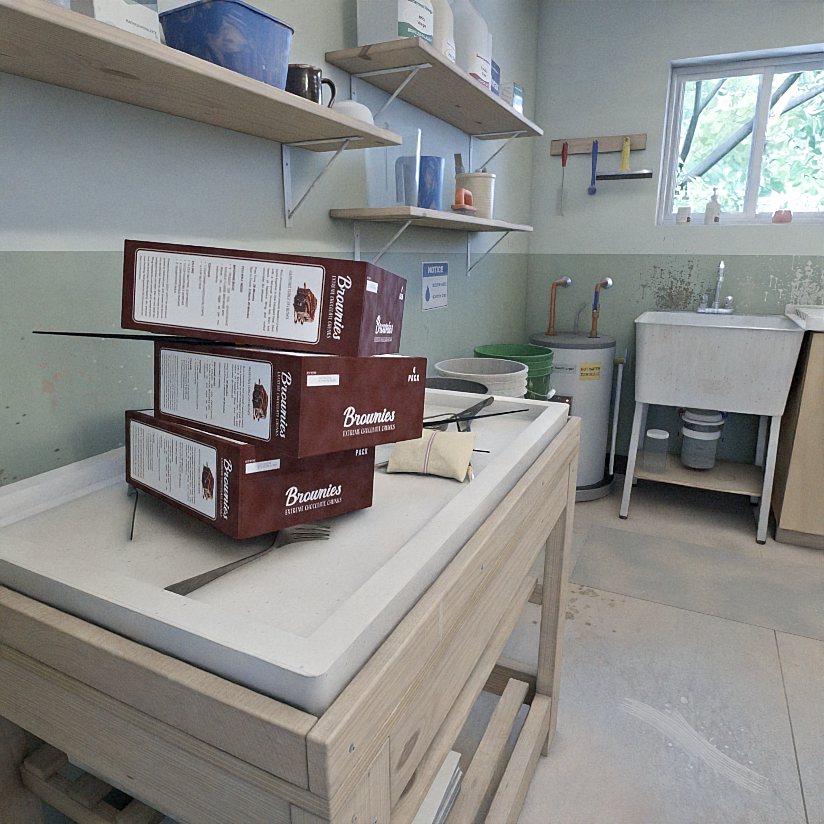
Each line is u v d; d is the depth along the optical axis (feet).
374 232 5.235
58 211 2.670
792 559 7.170
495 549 2.357
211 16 2.711
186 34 2.817
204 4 2.706
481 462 3.086
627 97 8.644
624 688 5.034
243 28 2.770
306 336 2.011
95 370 2.934
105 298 2.938
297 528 2.205
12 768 2.576
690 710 4.783
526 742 3.794
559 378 8.575
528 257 9.842
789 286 8.310
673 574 6.785
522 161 8.948
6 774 2.554
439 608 1.844
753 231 8.346
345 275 1.958
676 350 7.375
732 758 4.316
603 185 9.073
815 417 6.894
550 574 3.969
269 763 1.398
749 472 8.284
